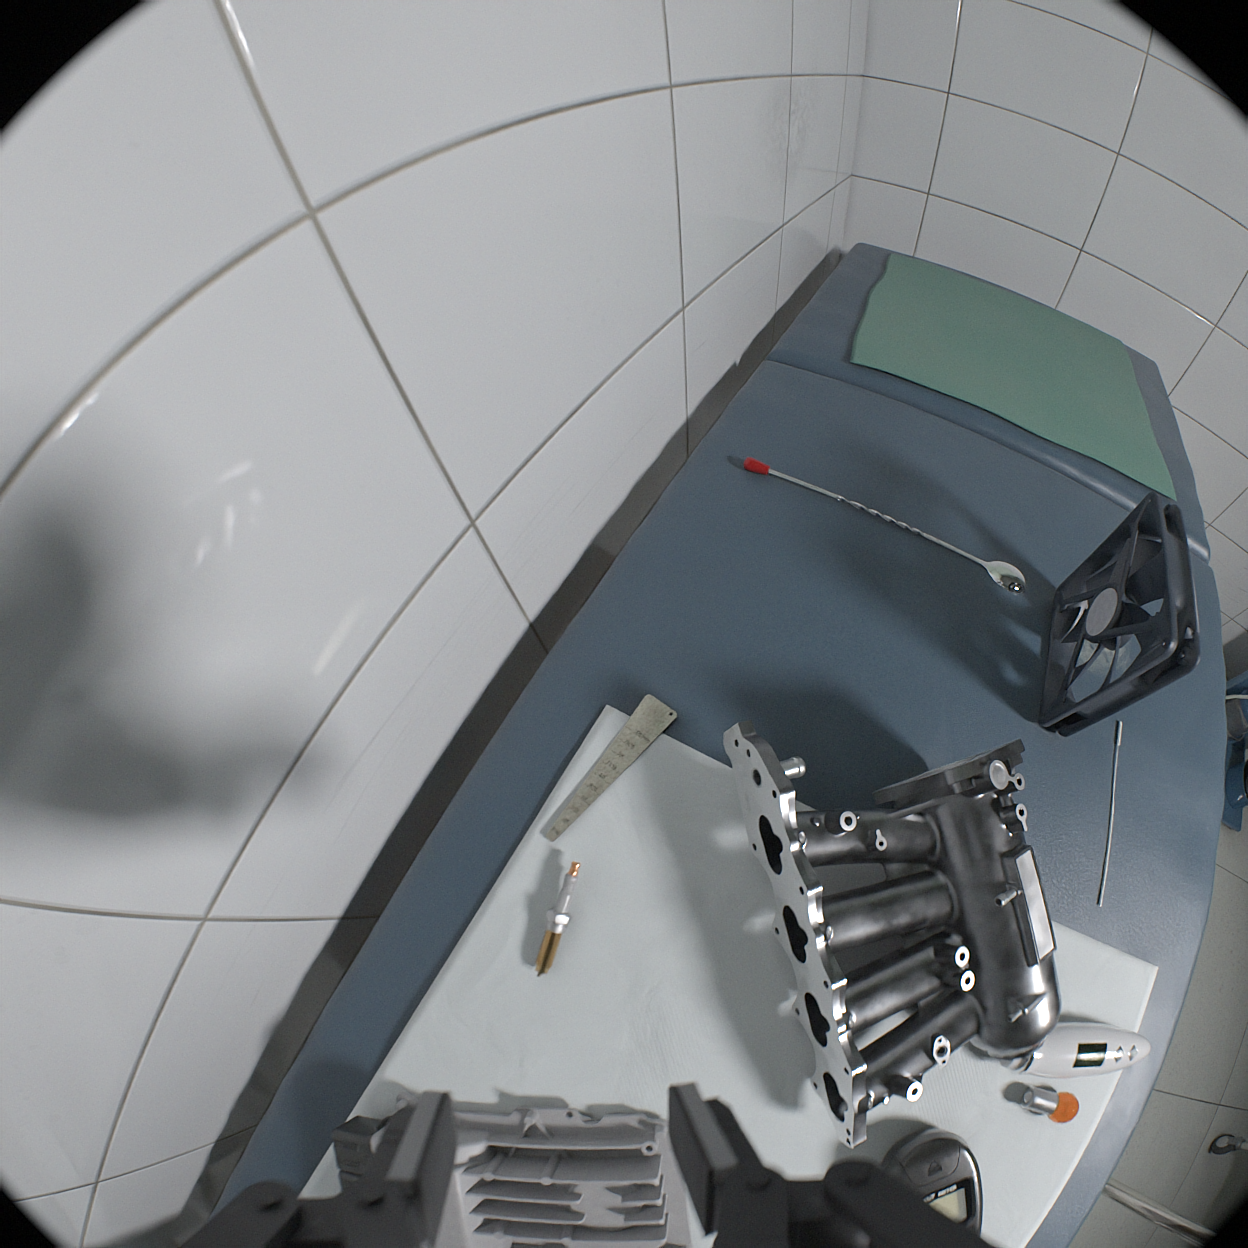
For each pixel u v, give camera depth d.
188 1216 0.201
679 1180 0.203
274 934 0.268
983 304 0.557
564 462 0.360
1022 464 0.415
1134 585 0.238
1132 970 0.214
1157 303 0.469
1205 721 0.278
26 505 0.086
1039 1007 0.176
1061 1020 0.214
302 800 0.260
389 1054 0.255
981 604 0.352
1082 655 0.322
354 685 0.268
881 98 0.471
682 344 0.429
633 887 0.295
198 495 0.144
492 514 0.316
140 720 0.151
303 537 0.198
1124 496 0.393
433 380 0.221
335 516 0.209
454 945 0.290
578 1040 0.256
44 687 0.109
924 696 0.326
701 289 0.406
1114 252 0.458
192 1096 0.212
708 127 0.273
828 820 0.244
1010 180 0.477
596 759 0.332
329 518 0.207
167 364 0.110
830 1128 0.213
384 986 0.282
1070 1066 0.178
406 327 0.190
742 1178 0.064
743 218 0.400
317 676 0.240
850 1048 0.197
